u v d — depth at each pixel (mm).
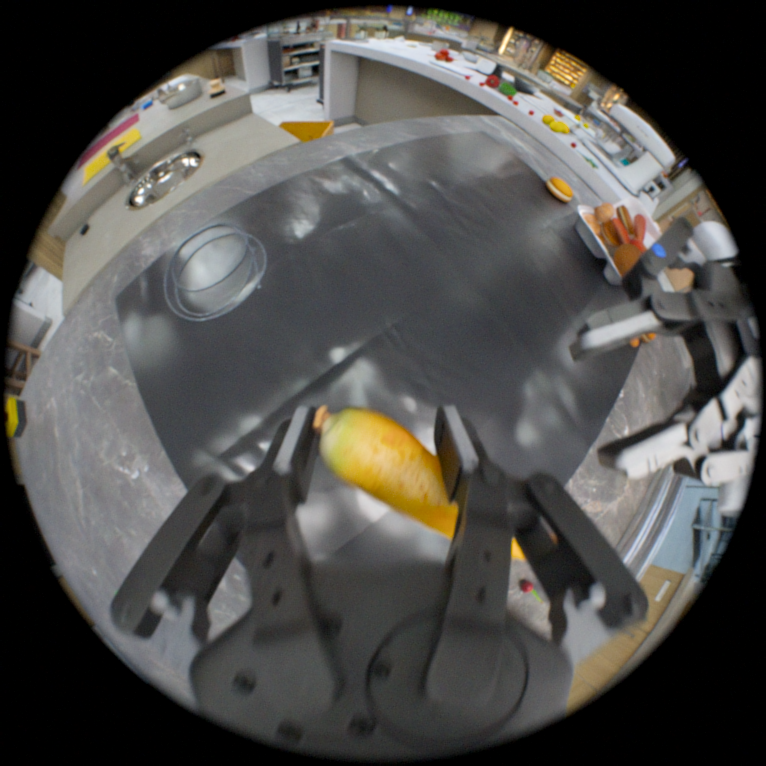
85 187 322
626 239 380
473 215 417
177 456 278
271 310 332
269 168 384
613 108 386
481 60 658
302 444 91
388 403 331
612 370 403
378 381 334
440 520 102
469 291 376
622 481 366
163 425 282
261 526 52
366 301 352
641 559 322
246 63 1194
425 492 98
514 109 638
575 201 510
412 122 476
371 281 359
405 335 350
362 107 1446
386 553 296
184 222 340
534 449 348
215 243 339
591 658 452
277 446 91
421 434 330
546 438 353
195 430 289
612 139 512
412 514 101
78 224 383
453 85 710
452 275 377
